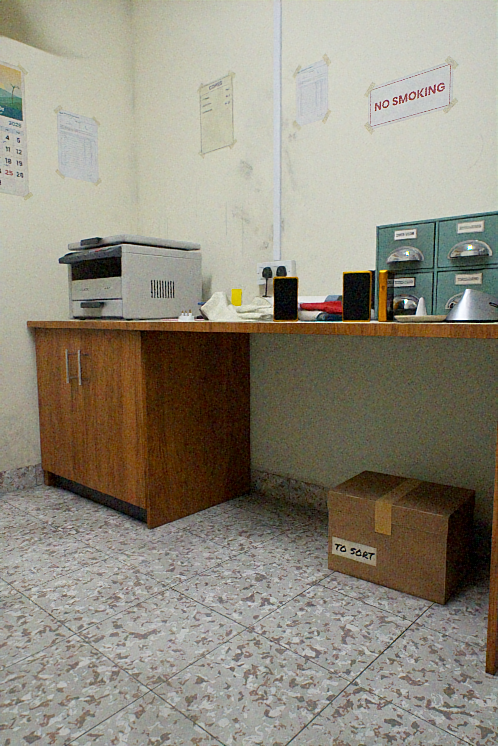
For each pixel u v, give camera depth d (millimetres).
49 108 2401
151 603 1458
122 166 2702
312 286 2084
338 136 1951
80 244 2239
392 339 1843
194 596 1493
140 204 2753
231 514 2106
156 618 1385
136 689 1123
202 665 1198
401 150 1796
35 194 2382
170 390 1980
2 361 2327
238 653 1240
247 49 2198
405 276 1359
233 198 2320
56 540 1870
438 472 1773
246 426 2309
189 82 2439
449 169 1695
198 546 1815
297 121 2063
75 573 1629
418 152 1757
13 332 2353
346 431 2000
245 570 1643
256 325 1469
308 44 2002
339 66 1923
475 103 1627
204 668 1188
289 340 2142
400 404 1844
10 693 1112
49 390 2336
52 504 2228
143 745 976
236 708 1067
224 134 2322
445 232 1282
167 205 2614
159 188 2643
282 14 2068
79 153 2523
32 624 1361
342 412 2004
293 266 2115
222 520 2045
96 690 1120
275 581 1574
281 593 1506
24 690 1121
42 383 2373
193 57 2408
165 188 2613
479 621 1365
